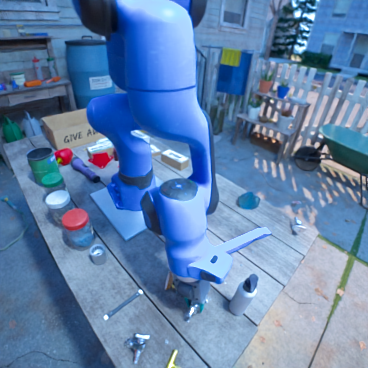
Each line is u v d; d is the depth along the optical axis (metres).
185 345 0.440
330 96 2.441
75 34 2.568
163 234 0.391
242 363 1.015
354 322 1.177
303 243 0.685
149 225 0.435
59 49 2.533
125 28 0.269
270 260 0.629
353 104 2.296
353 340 1.097
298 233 0.720
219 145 3.034
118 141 0.603
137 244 0.656
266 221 0.763
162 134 0.331
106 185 0.885
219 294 0.539
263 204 0.838
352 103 2.300
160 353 0.424
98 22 0.275
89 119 0.556
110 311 0.489
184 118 0.320
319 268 1.490
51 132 1.045
